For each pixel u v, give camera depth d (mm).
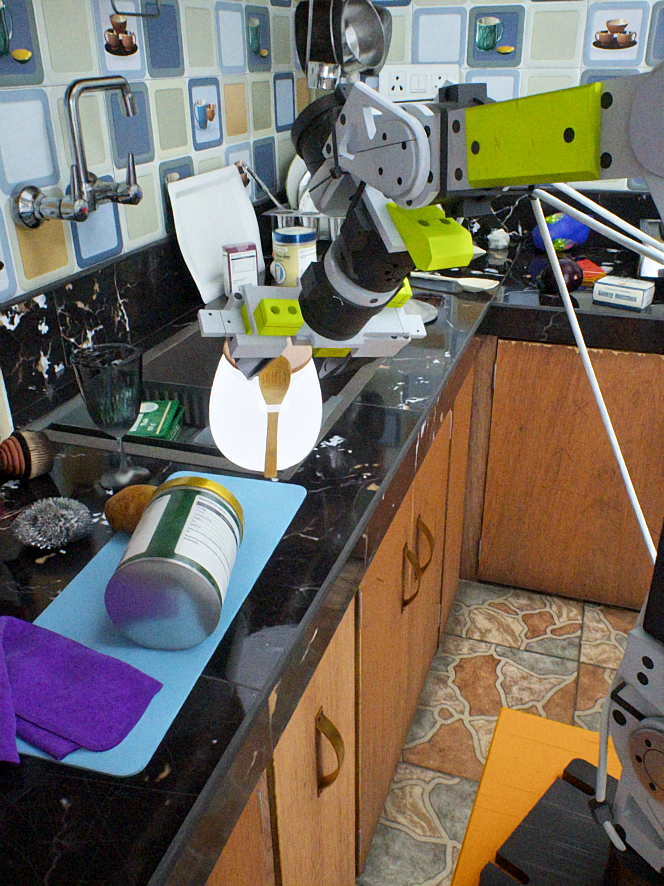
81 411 1193
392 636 1263
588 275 1811
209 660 688
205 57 1682
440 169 420
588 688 1685
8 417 1001
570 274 1670
